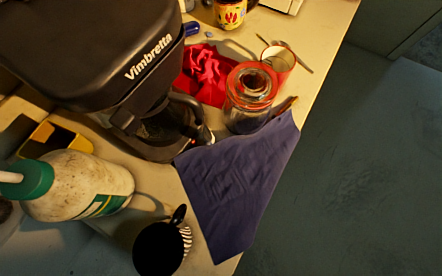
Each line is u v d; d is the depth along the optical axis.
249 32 0.576
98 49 0.171
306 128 1.455
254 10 0.607
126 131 0.199
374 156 1.385
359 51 1.698
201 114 0.350
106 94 0.173
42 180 0.233
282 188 1.310
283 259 1.171
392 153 1.392
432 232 1.222
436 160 1.376
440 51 1.701
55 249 0.587
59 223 0.552
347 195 1.295
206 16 0.598
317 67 0.535
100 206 0.317
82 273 0.679
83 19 0.183
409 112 1.502
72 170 0.270
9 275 0.484
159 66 0.219
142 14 0.185
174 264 0.330
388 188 1.311
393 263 1.166
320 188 1.310
